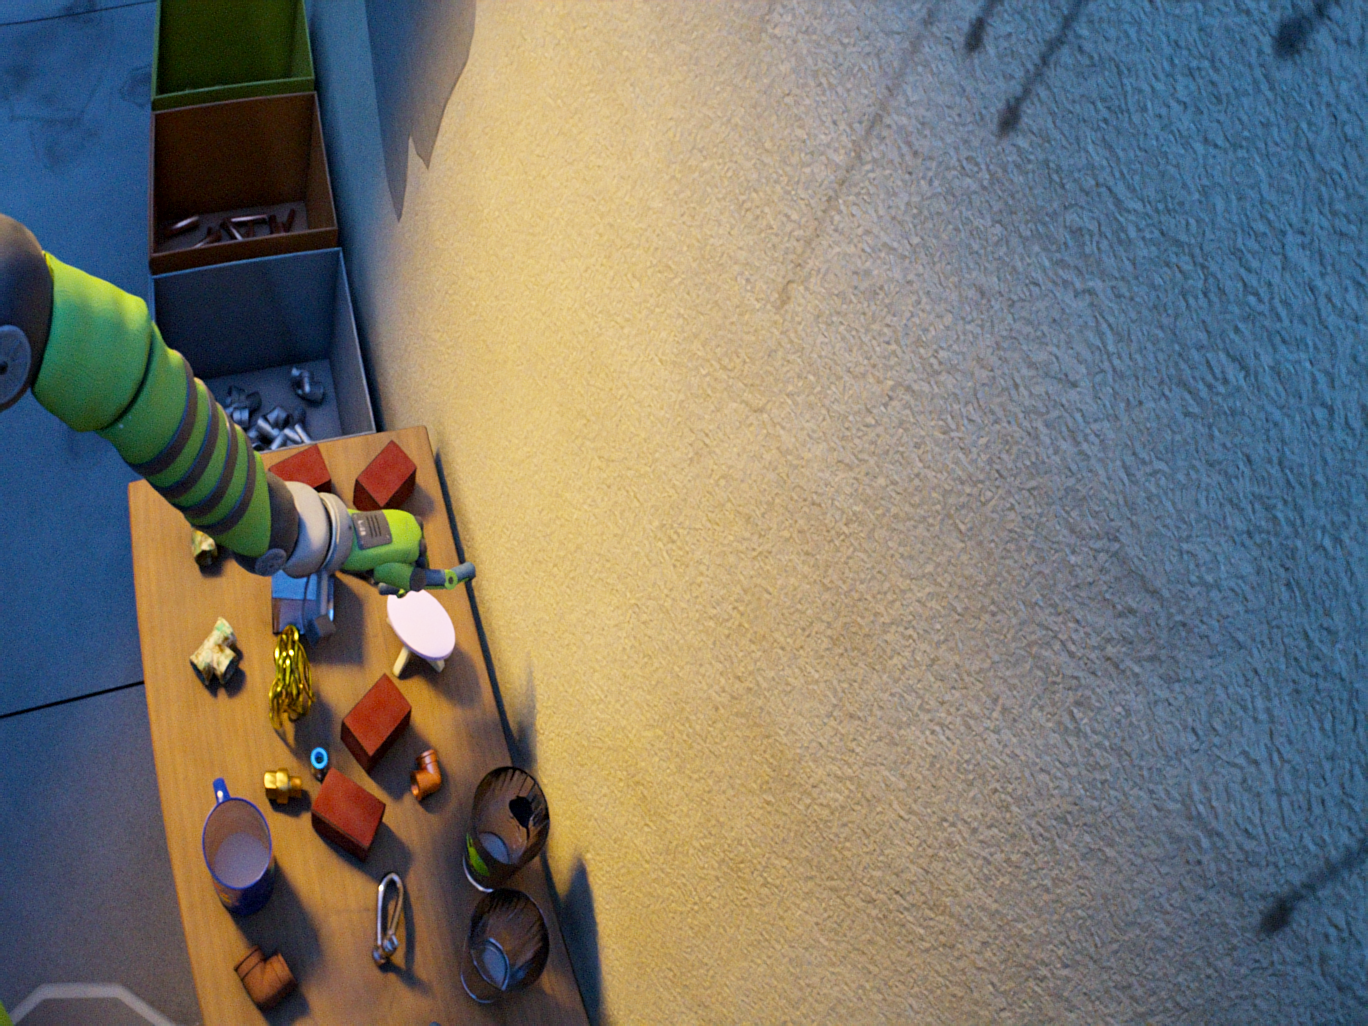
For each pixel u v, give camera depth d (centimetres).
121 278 202.1
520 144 91.1
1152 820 37.6
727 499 66.0
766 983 69.3
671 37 64.6
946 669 49.0
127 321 51.6
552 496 94.0
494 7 93.8
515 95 91.0
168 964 145.2
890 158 47.7
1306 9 25.5
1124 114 34.6
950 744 49.3
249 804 84.8
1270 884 31.7
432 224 120.7
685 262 66.9
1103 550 39.1
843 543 55.5
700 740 73.6
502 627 113.2
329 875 94.5
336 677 105.0
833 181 52.0
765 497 61.9
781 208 56.5
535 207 89.4
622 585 82.4
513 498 104.1
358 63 154.9
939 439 47.5
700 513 69.4
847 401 53.6
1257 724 32.3
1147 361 35.7
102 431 53.5
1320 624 29.2
